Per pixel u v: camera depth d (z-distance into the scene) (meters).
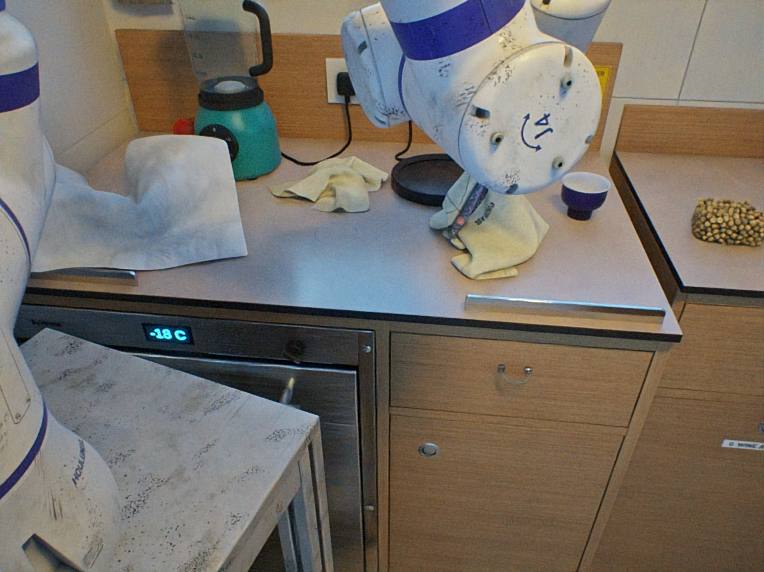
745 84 1.069
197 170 0.887
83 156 1.094
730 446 0.957
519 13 0.356
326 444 0.911
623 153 1.145
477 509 0.965
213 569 0.427
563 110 0.366
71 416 0.547
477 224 0.860
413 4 0.341
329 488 0.975
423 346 0.776
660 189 1.016
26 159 0.447
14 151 0.431
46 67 0.979
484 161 0.369
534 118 0.363
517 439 0.857
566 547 0.996
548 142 0.376
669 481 1.026
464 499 0.954
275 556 1.118
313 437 0.548
